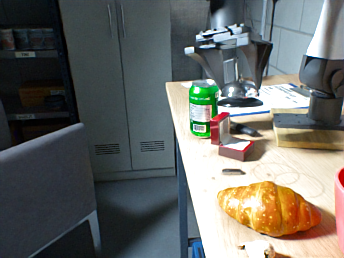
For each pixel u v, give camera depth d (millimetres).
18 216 1176
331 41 637
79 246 1709
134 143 2151
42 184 1224
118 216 1911
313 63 681
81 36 1863
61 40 1904
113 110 2049
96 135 2110
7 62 2383
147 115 2078
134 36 1881
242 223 452
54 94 2175
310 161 620
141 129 2114
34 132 2316
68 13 1813
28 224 1217
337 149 655
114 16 1833
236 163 622
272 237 440
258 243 395
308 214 435
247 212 442
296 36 1472
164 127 2120
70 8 1804
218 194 505
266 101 929
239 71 2379
